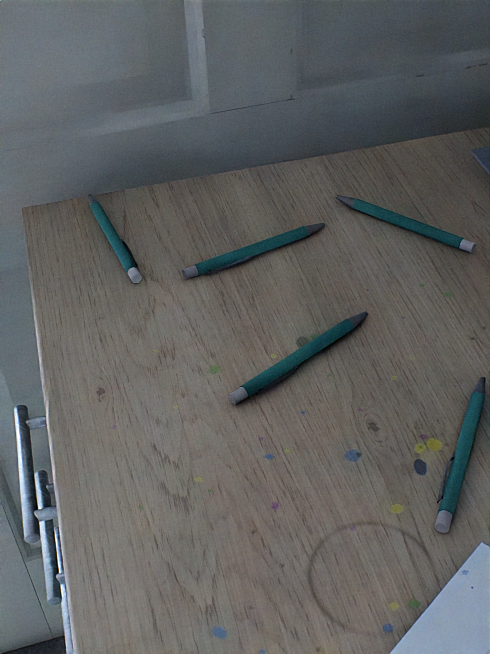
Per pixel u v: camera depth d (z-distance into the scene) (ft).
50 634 4.812
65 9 2.657
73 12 2.669
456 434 2.077
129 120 2.959
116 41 2.766
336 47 3.005
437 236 2.596
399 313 2.392
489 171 2.684
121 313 2.433
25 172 2.961
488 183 2.826
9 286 3.273
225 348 2.317
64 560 1.869
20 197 3.017
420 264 2.541
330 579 1.811
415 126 3.297
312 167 2.931
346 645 1.705
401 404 2.152
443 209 2.732
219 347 2.321
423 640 1.669
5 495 3.997
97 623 1.758
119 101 2.922
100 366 2.286
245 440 2.087
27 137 2.897
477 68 3.207
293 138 3.177
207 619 1.756
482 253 2.567
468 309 2.393
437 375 2.219
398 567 1.825
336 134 3.219
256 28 2.863
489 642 1.661
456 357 2.262
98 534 1.911
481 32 3.140
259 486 1.988
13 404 3.643
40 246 2.669
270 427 2.114
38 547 4.342
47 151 2.934
